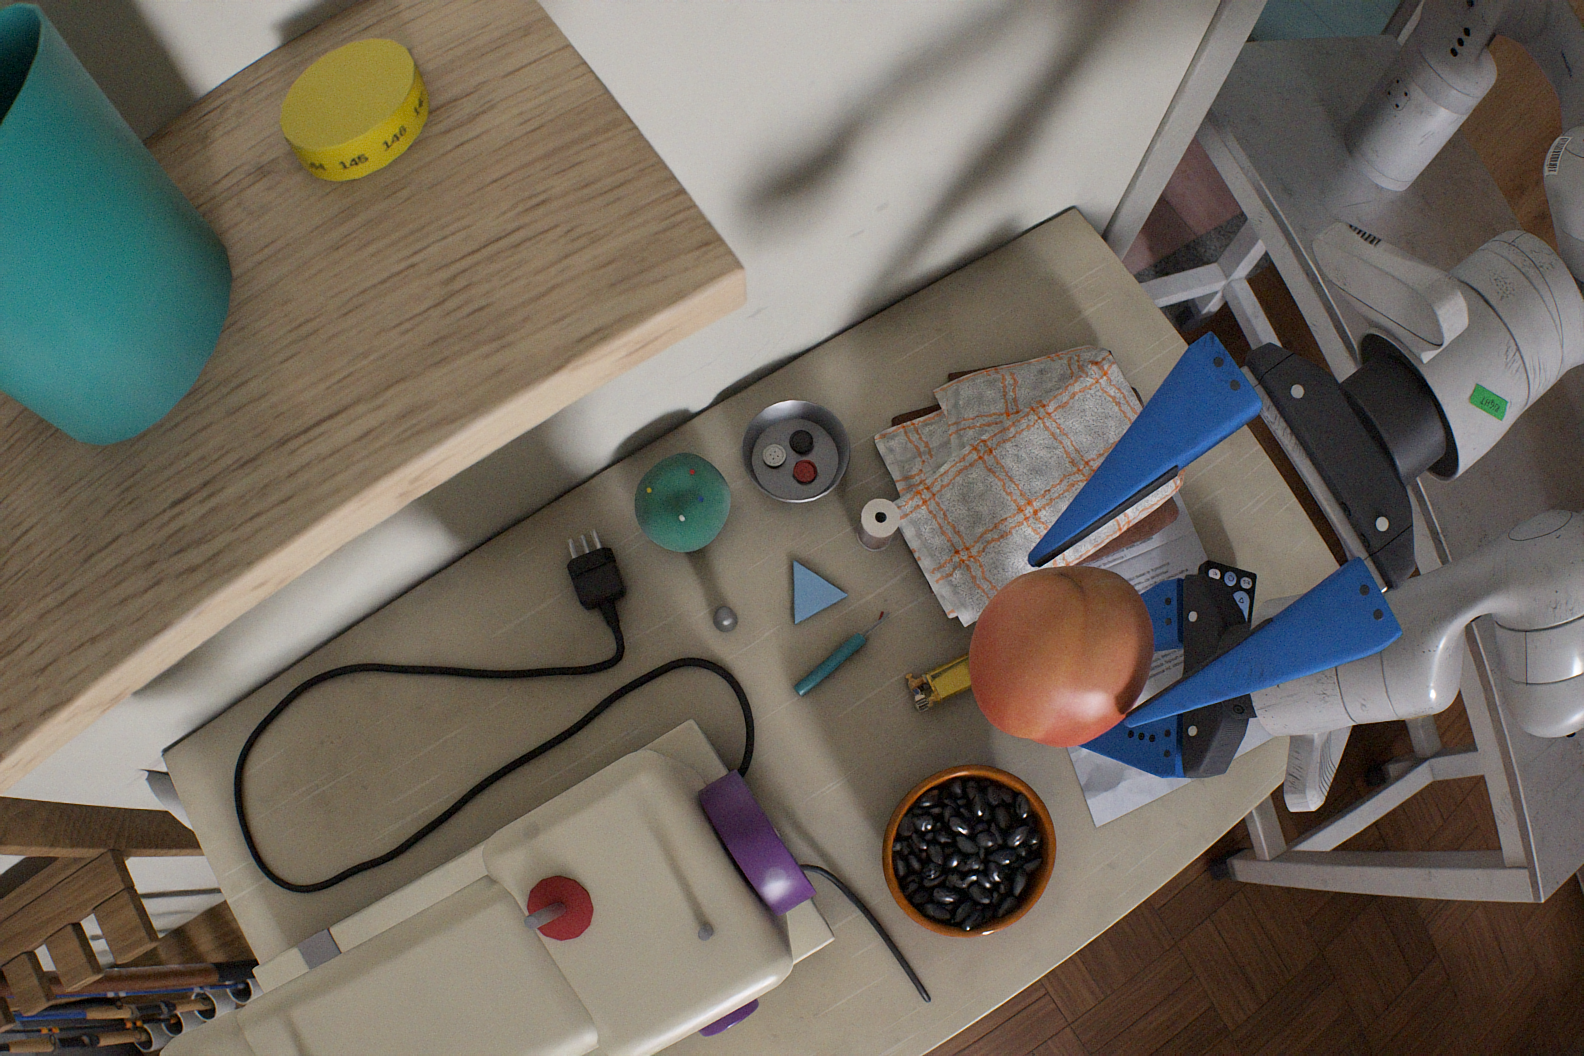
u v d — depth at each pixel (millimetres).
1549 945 1256
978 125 584
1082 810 661
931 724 680
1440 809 1353
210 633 218
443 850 653
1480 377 297
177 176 242
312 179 239
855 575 710
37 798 582
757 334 687
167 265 195
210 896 1196
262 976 555
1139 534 692
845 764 672
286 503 212
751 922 393
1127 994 1293
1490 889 667
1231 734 481
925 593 706
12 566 208
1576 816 604
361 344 224
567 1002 380
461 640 696
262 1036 367
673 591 707
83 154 152
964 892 617
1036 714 372
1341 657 329
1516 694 332
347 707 681
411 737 676
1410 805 1358
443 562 711
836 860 654
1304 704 422
